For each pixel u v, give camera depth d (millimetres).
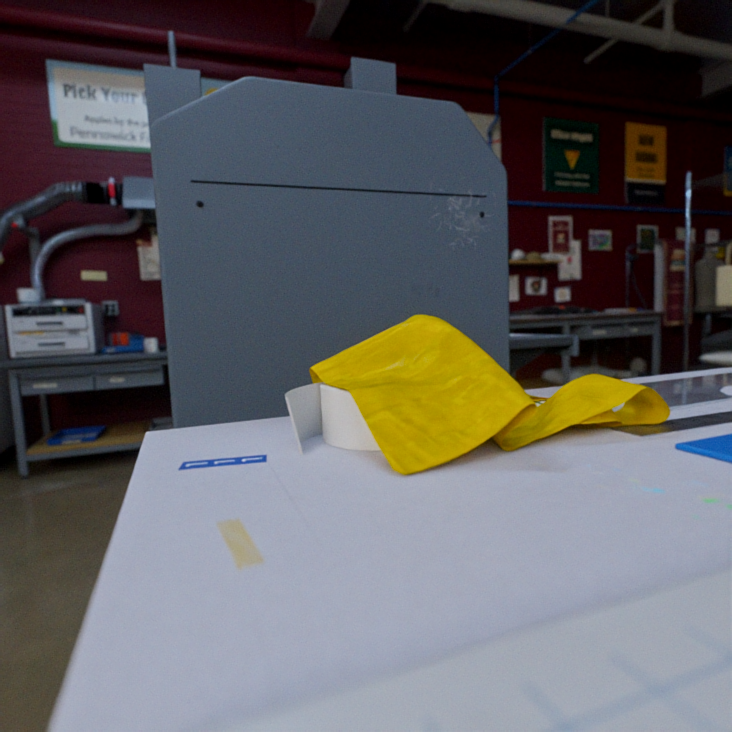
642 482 299
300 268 775
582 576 197
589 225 5580
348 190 792
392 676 117
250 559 222
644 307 5967
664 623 132
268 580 204
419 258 845
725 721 100
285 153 753
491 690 111
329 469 350
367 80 951
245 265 745
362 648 160
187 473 355
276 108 744
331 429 412
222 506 289
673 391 603
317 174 773
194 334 727
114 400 4014
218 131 717
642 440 391
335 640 164
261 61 4214
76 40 3737
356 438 396
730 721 100
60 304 3351
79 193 3495
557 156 5341
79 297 3872
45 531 2382
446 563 212
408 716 105
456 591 190
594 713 104
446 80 4662
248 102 729
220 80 4112
